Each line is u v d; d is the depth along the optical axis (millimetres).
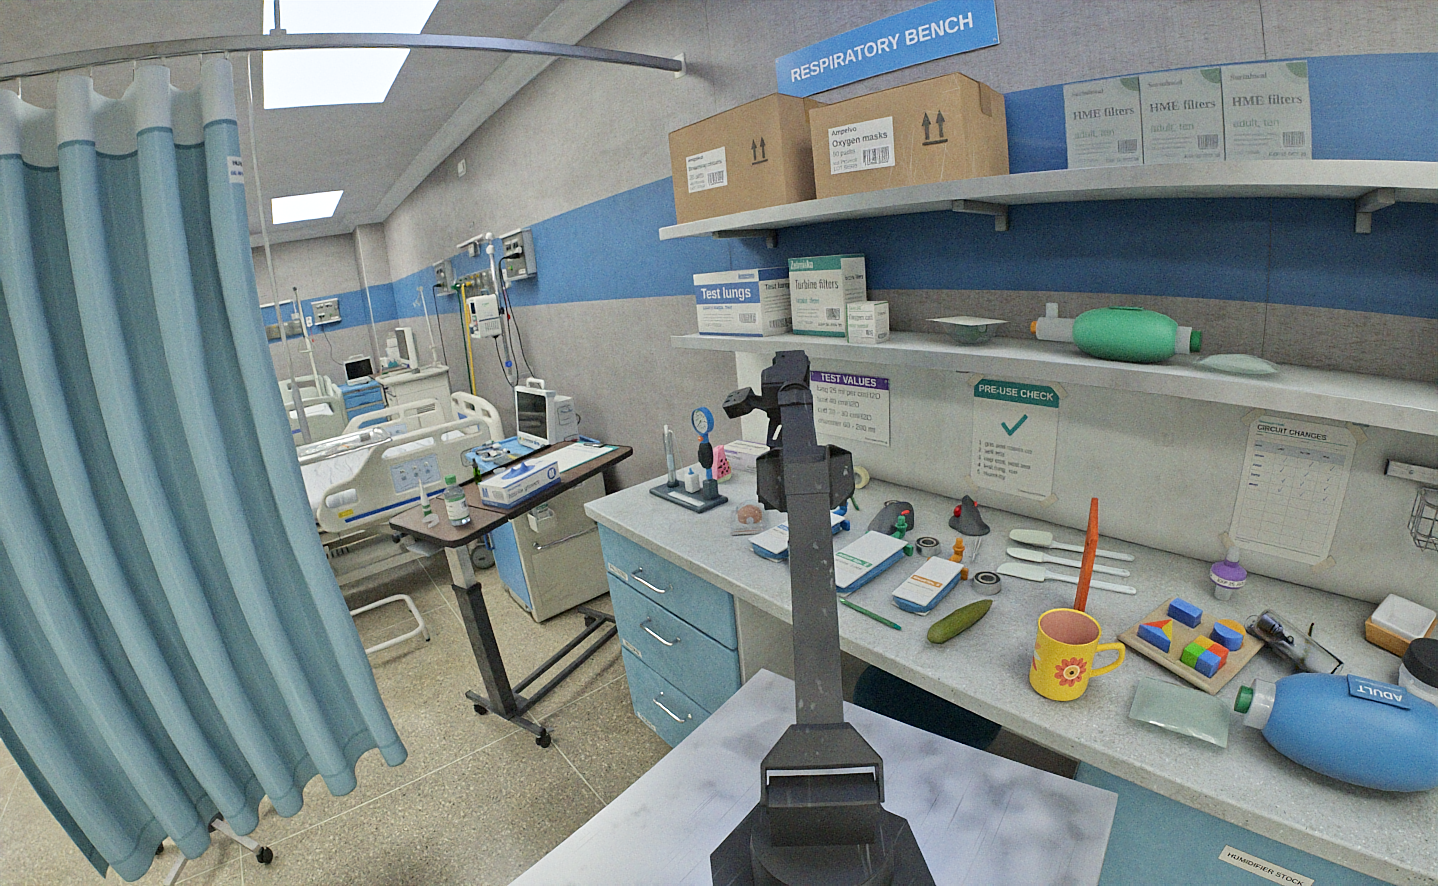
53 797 831
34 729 759
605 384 2545
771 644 1279
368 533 3240
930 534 1188
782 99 1150
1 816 1176
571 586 2627
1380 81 496
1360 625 628
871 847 418
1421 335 550
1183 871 523
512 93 2549
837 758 428
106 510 934
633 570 1475
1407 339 569
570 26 2003
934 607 936
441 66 2248
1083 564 778
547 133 2400
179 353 932
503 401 3684
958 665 787
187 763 1013
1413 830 324
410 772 1699
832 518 1258
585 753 1787
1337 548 707
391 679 2197
